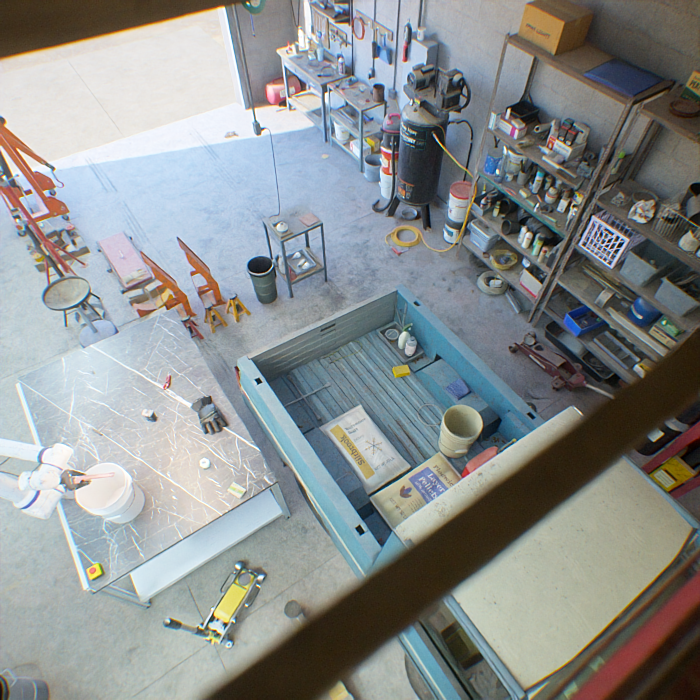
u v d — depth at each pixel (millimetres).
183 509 3254
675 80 3422
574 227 4203
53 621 3665
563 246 4377
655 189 3920
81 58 8641
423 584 293
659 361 385
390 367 4211
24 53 955
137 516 3226
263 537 4015
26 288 5562
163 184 6647
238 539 3778
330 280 5644
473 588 2309
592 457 339
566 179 4006
